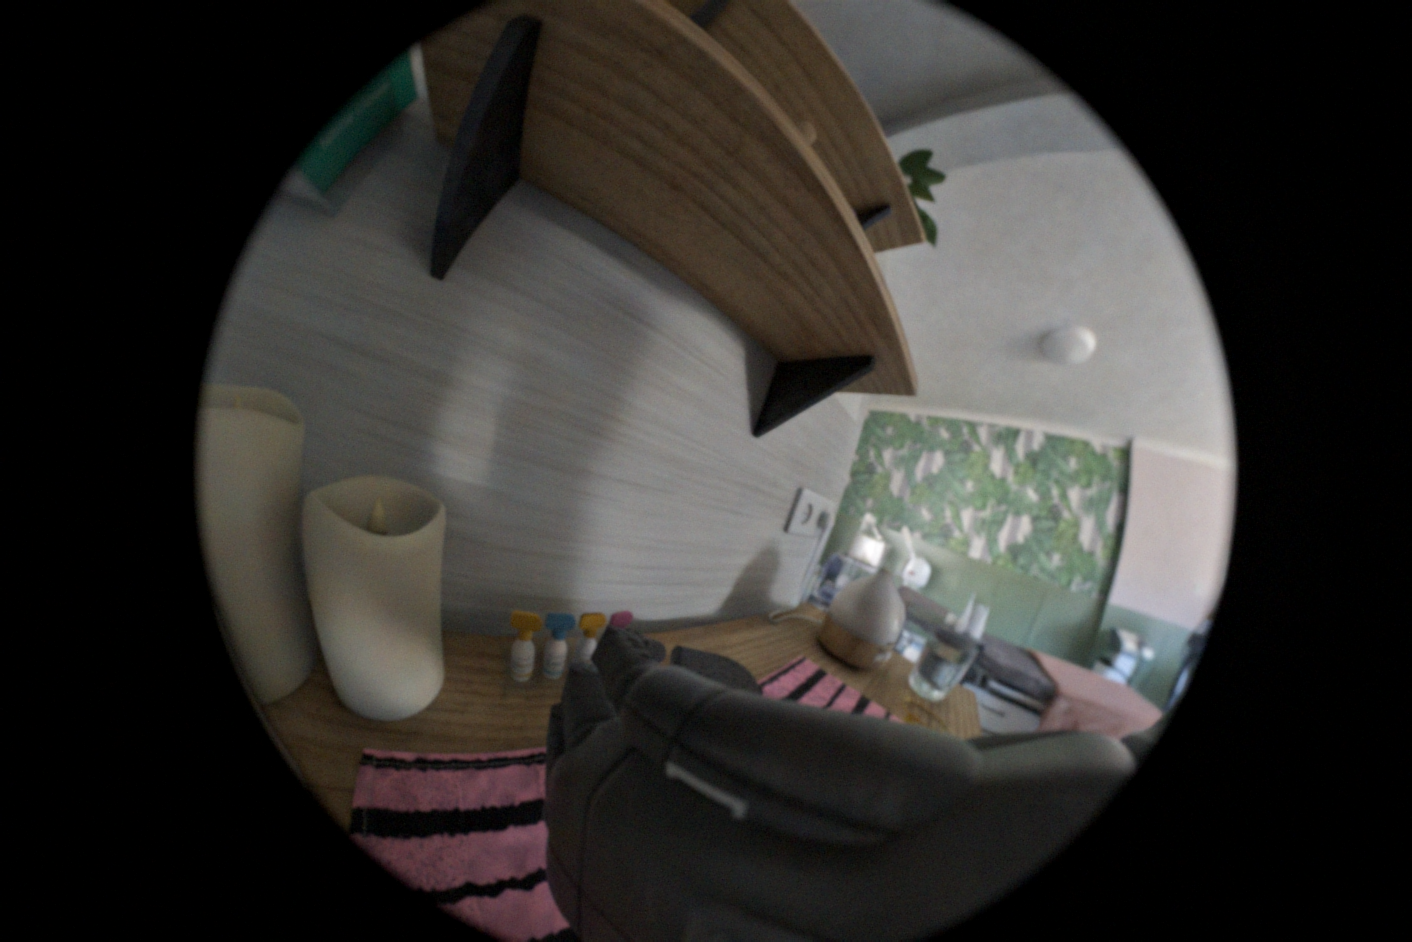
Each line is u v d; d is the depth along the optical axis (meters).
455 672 0.097
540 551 0.192
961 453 2.112
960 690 0.218
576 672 0.068
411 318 0.097
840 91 0.107
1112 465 0.847
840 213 0.103
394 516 0.084
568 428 0.192
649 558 0.265
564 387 0.183
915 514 2.352
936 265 0.962
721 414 0.286
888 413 2.866
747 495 0.340
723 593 0.354
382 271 0.070
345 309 0.060
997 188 0.395
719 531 0.322
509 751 0.070
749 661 0.248
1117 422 0.731
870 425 3.020
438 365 0.119
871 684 0.236
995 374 1.410
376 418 0.095
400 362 0.100
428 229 0.081
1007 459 1.722
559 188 0.119
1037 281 0.612
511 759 0.067
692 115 0.065
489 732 0.076
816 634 0.352
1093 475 1.000
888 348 0.203
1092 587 0.809
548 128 0.067
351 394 0.078
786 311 0.217
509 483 0.169
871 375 0.260
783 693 0.200
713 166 0.096
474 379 0.138
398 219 0.062
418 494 0.095
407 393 0.108
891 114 0.368
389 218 0.057
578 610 0.222
